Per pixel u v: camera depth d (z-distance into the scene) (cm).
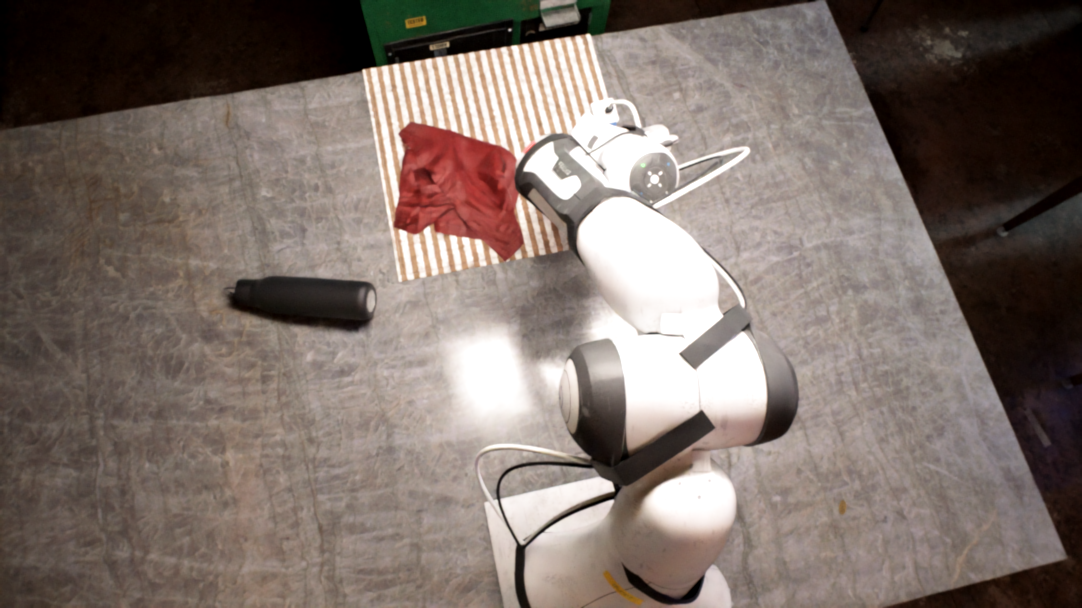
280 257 131.9
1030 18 265.7
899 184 141.9
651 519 59.6
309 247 132.7
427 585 114.1
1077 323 225.2
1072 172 243.8
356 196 136.6
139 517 115.9
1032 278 229.9
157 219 133.5
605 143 96.9
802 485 121.5
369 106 142.9
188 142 139.2
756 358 61.0
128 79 242.3
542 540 82.0
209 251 131.7
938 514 120.7
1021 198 239.6
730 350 60.9
